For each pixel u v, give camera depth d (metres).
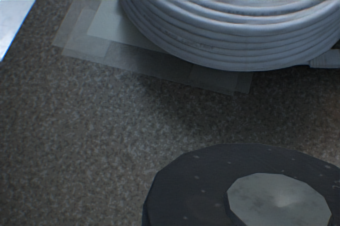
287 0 0.251
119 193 0.263
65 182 0.262
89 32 0.299
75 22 0.302
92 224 0.255
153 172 0.270
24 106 0.277
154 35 0.273
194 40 0.256
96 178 0.265
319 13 0.249
